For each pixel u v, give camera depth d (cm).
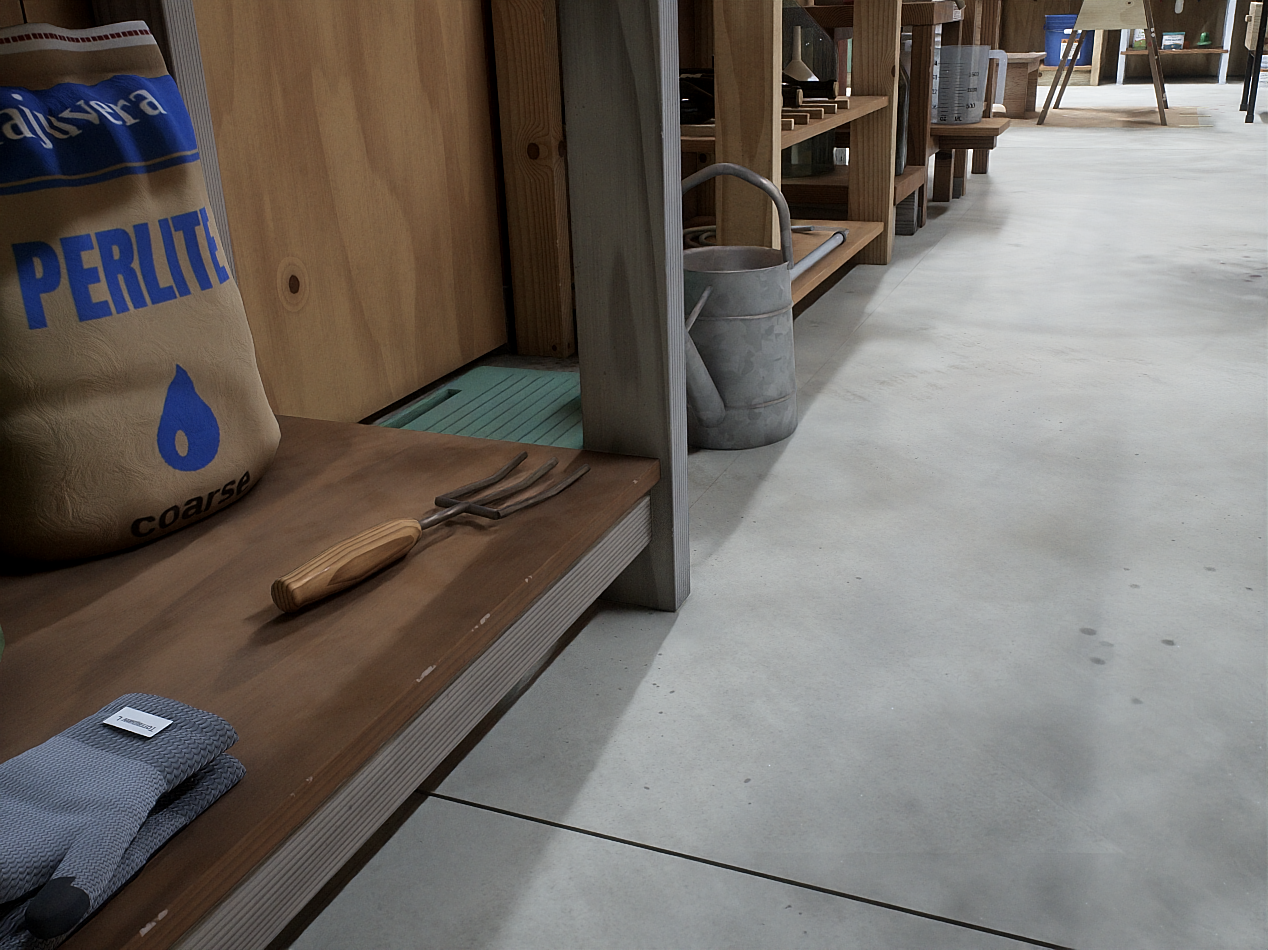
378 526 84.6
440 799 84.5
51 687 71.5
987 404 160.9
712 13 241.2
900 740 89.3
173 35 109.0
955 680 96.8
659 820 81.5
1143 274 229.8
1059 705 92.9
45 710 69.1
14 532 84.7
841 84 369.7
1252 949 68.8
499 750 89.8
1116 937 70.0
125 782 55.7
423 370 170.1
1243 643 100.6
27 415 82.5
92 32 90.0
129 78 89.1
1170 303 208.3
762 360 145.3
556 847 79.3
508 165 180.8
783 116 187.3
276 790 61.2
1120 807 81.1
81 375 83.2
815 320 205.8
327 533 91.3
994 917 71.9
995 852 77.3
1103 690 94.6
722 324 143.0
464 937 71.9
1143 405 158.3
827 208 254.2
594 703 95.4
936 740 89.1
